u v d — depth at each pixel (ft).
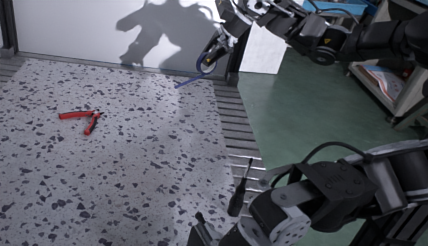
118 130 3.190
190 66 4.374
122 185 2.601
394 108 9.131
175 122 3.390
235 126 3.442
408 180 1.655
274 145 7.880
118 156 2.879
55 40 4.338
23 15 4.201
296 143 8.026
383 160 1.594
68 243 2.148
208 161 2.933
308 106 9.555
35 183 2.542
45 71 4.045
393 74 10.555
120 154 2.903
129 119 3.361
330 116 9.200
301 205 1.650
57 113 3.334
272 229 1.451
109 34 4.234
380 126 8.988
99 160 2.815
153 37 4.207
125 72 4.221
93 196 2.484
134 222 2.324
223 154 3.033
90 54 4.399
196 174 2.781
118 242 2.184
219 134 3.285
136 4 4.011
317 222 1.606
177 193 2.584
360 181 1.518
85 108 3.455
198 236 1.807
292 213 1.421
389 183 1.578
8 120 3.167
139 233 2.254
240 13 2.933
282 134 8.286
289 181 1.597
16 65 4.130
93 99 3.615
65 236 2.188
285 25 2.868
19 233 2.180
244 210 2.520
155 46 4.267
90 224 2.279
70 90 3.729
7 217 2.273
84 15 4.133
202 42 4.191
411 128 9.033
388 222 2.545
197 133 3.266
